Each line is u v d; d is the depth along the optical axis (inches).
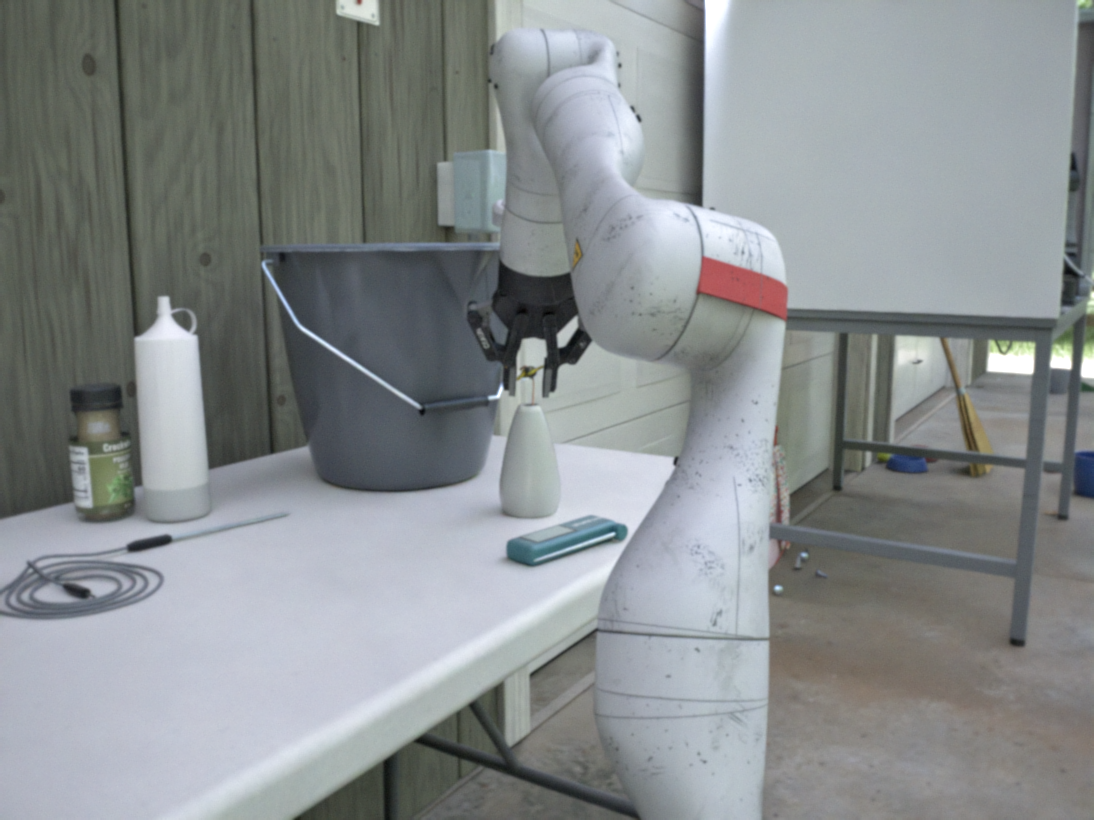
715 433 20.44
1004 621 100.23
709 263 19.63
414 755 65.46
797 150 98.30
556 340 36.03
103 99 41.90
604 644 19.33
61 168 40.54
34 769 19.16
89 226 41.93
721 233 20.07
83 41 40.80
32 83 39.05
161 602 28.63
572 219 22.61
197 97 46.13
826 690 85.26
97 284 42.53
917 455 147.65
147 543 33.58
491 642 26.27
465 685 25.23
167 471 36.54
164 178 45.00
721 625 18.37
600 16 89.11
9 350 39.32
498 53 29.25
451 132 63.17
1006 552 123.18
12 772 19.02
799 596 108.61
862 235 95.93
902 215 93.48
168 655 24.84
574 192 22.88
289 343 41.51
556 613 29.03
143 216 44.22
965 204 90.11
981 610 103.44
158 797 18.26
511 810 67.22
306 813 56.81
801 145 98.00
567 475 44.70
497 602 28.70
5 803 17.91
